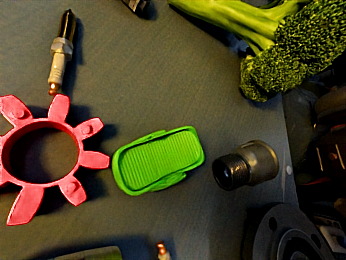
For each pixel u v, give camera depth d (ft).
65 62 0.484
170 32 0.729
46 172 0.446
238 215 0.698
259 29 0.666
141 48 0.649
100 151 0.514
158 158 0.517
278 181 0.851
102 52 0.578
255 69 0.653
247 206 0.729
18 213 0.360
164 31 0.716
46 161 0.450
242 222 0.700
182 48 0.742
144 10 0.656
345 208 2.236
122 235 0.496
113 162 0.439
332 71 3.736
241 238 0.682
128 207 0.518
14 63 0.465
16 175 0.403
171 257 0.546
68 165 0.471
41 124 0.426
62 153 0.470
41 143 0.453
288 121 2.364
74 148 0.485
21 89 0.458
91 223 0.468
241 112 0.830
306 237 0.665
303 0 0.609
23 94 0.458
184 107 0.685
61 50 0.473
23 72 0.468
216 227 0.641
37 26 0.507
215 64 0.815
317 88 3.040
